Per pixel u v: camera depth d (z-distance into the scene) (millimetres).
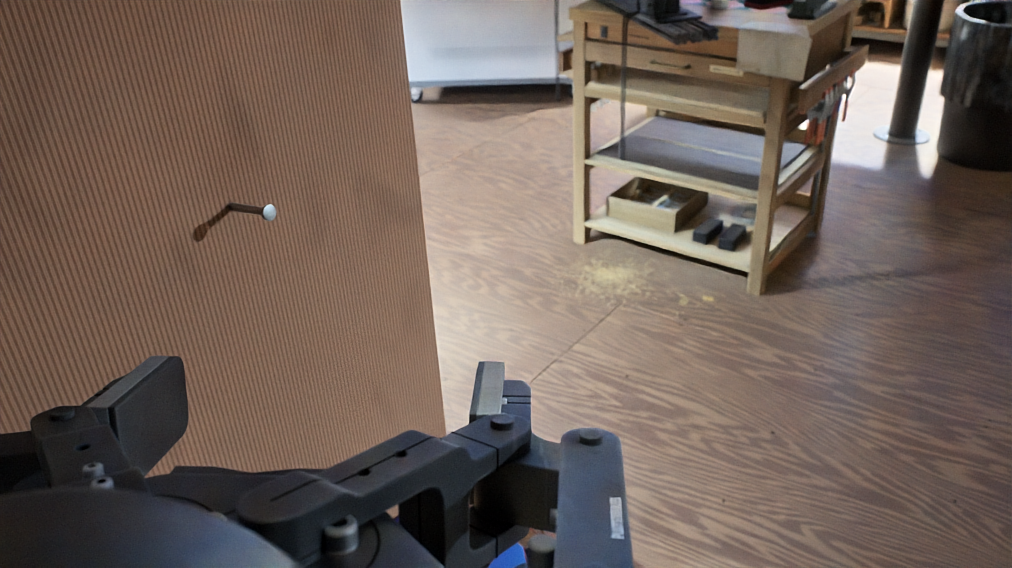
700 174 2608
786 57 2217
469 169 3575
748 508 1850
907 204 3088
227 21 422
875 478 1909
